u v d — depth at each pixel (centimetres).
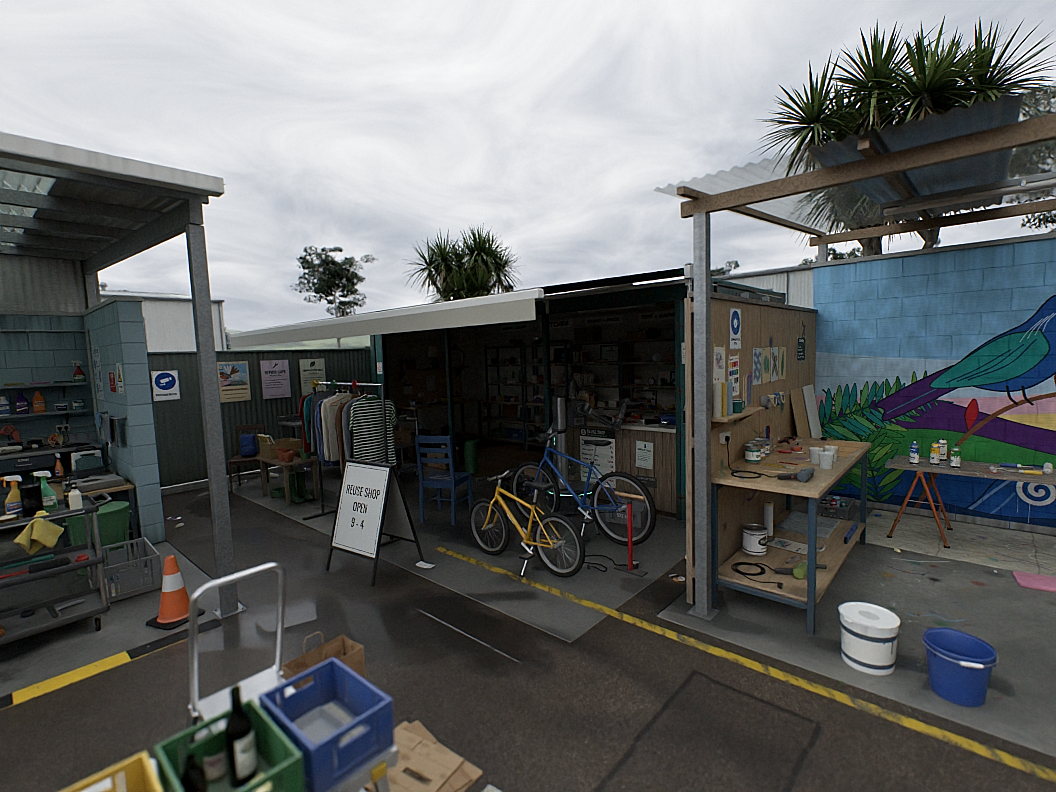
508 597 368.8
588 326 860.6
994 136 224.1
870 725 234.0
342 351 881.1
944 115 216.7
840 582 374.3
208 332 343.9
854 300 533.0
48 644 327.0
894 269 508.1
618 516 515.6
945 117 219.4
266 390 787.4
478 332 1044.0
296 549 477.0
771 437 412.1
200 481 725.2
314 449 536.5
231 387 750.5
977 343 471.6
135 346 488.6
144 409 495.5
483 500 445.7
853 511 513.9
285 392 809.1
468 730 239.5
